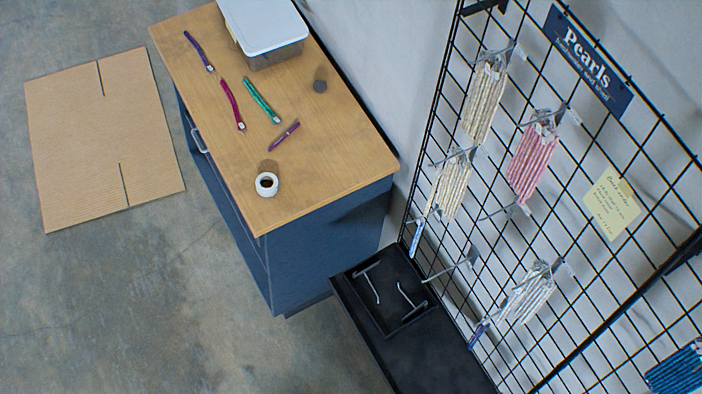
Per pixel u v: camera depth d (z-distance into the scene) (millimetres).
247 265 2752
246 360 2673
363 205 2268
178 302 2773
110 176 3034
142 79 3308
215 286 2816
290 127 2166
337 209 2189
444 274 2232
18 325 2678
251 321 2752
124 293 2777
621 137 1192
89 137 3130
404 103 1982
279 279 2396
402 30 1804
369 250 2624
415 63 1816
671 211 1142
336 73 2282
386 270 2045
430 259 2291
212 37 2334
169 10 3549
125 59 3362
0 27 3459
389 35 1887
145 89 3279
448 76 1685
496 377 2174
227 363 2663
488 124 1319
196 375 2632
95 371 2611
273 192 2032
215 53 2300
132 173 3047
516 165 1276
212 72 2259
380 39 1949
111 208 2954
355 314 1977
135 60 3362
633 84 942
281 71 2274
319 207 2112
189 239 2913
